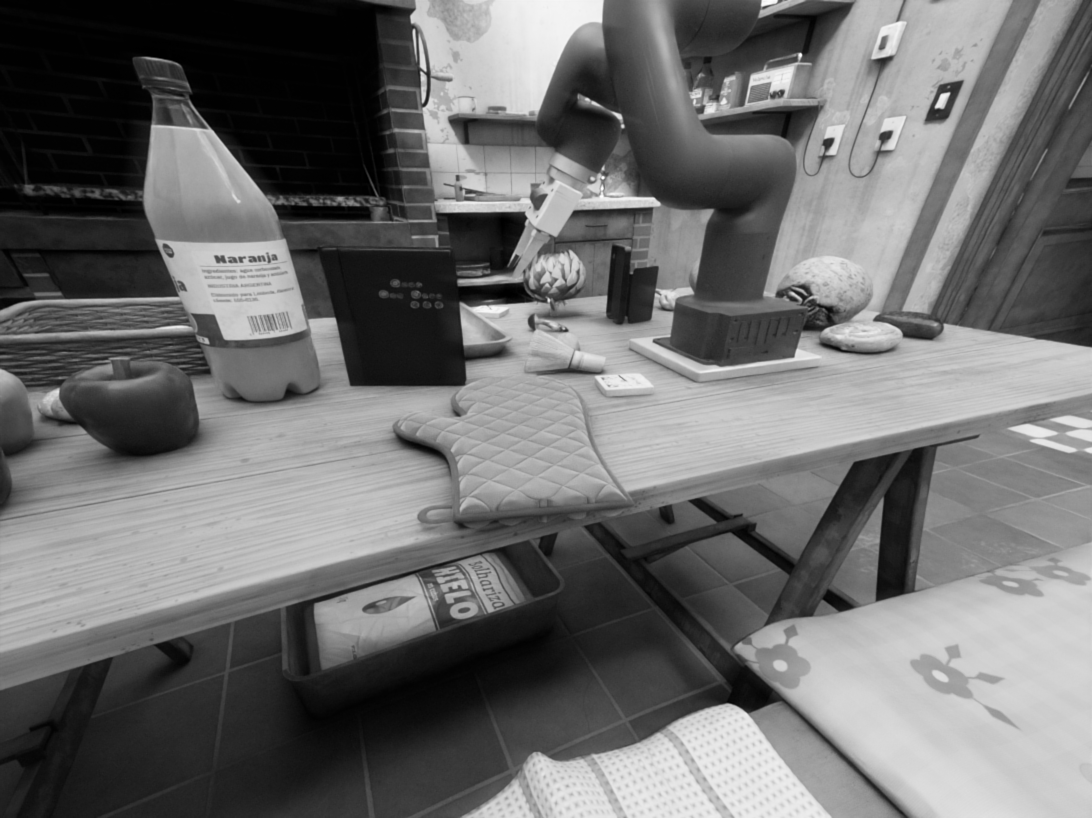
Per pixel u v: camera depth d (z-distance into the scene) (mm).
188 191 499
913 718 526
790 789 491
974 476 1770
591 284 3127
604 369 712
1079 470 1813
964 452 1919
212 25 2475
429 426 489
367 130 2539
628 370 708
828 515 719
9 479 420
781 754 519
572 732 962
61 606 326
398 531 380
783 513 1563
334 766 923
